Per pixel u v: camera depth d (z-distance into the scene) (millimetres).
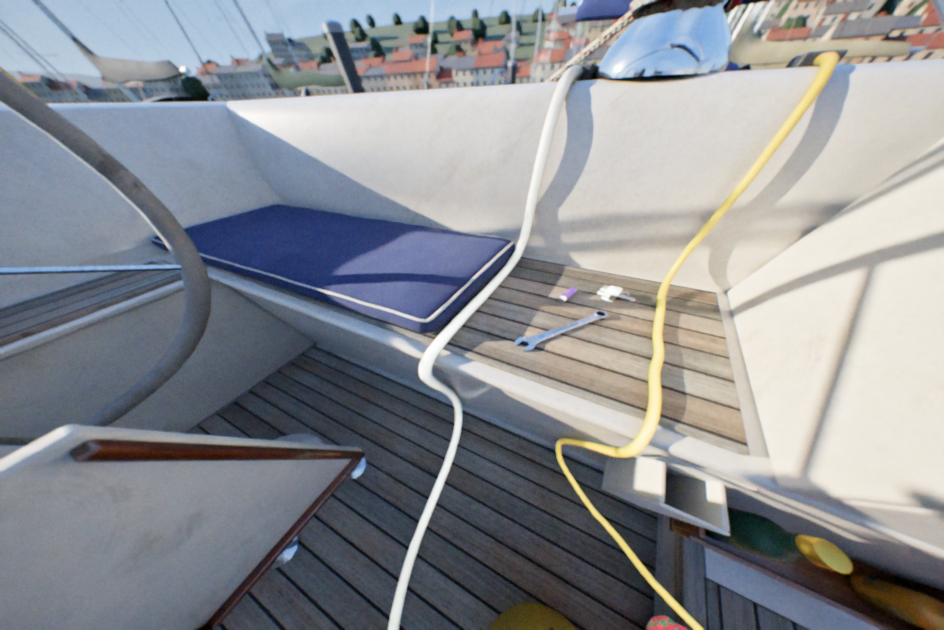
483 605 415
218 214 677
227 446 251
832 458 192
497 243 497
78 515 182
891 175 255
